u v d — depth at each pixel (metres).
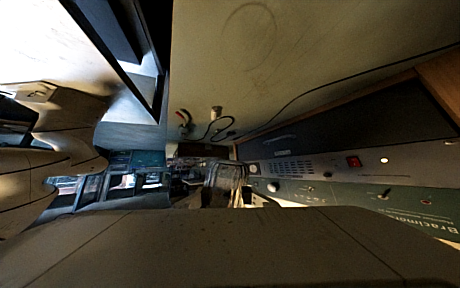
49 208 2.588
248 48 0.122
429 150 0.147
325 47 0.125
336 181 0.235
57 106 0.323
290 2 0.089
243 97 0.207
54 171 0.297
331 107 0.233
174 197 2.521
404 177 0.160
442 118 0.140
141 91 0.986
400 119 0.166
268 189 0.346
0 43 0.218
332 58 0.138
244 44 0.118
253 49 0.123
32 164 0.260
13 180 0.248
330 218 0.057
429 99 0.148
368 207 0.186
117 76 0.305
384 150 0.177
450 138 0.138
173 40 0.111
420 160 0.151
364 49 0.129
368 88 0.192
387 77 0.175
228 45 0.118
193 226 0.052
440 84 0.138
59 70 0.279
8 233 0.265
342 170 0.217
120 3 0.401
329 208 0.066
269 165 0.371
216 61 0.135
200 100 0.210
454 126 0.137
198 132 0.392
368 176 0.189
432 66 0.144
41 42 0.219
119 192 5.868
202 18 0.096
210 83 0.169
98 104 0.398
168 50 0.661
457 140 0.133
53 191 0.316
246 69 0.148
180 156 0.479
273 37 0.113
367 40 0.120
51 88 0.326
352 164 0.205
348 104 0.216
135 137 2.274
